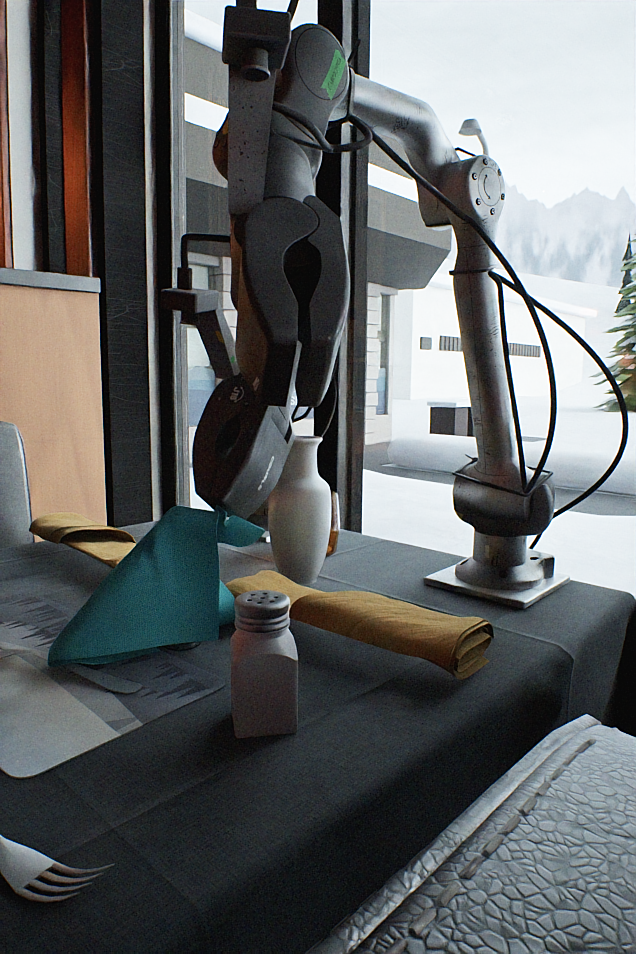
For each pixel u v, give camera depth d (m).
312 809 0.377
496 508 0.759
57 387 1.772
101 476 1.900
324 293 0.379
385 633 0.555
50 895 0.307
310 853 0.354
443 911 0.085
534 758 0.124
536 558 0.796
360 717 0.483
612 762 0.123
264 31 0.335
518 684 0.543
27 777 0.400
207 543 0.578
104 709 0.486
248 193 0.417
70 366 1.793
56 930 0.287
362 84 0.552
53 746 0.434
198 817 0.368
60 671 0.547
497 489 0.752
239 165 0.405
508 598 0.723
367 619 0.573
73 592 0.753
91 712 0.481
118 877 0.321
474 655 0.547
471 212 0.642
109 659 0.570
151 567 0.568
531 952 0.079
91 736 0.448
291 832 0.357
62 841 0.345
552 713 0.568
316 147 0.502
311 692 0.521
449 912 0.084
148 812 0.372
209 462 0.586
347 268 0.391
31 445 1.736
